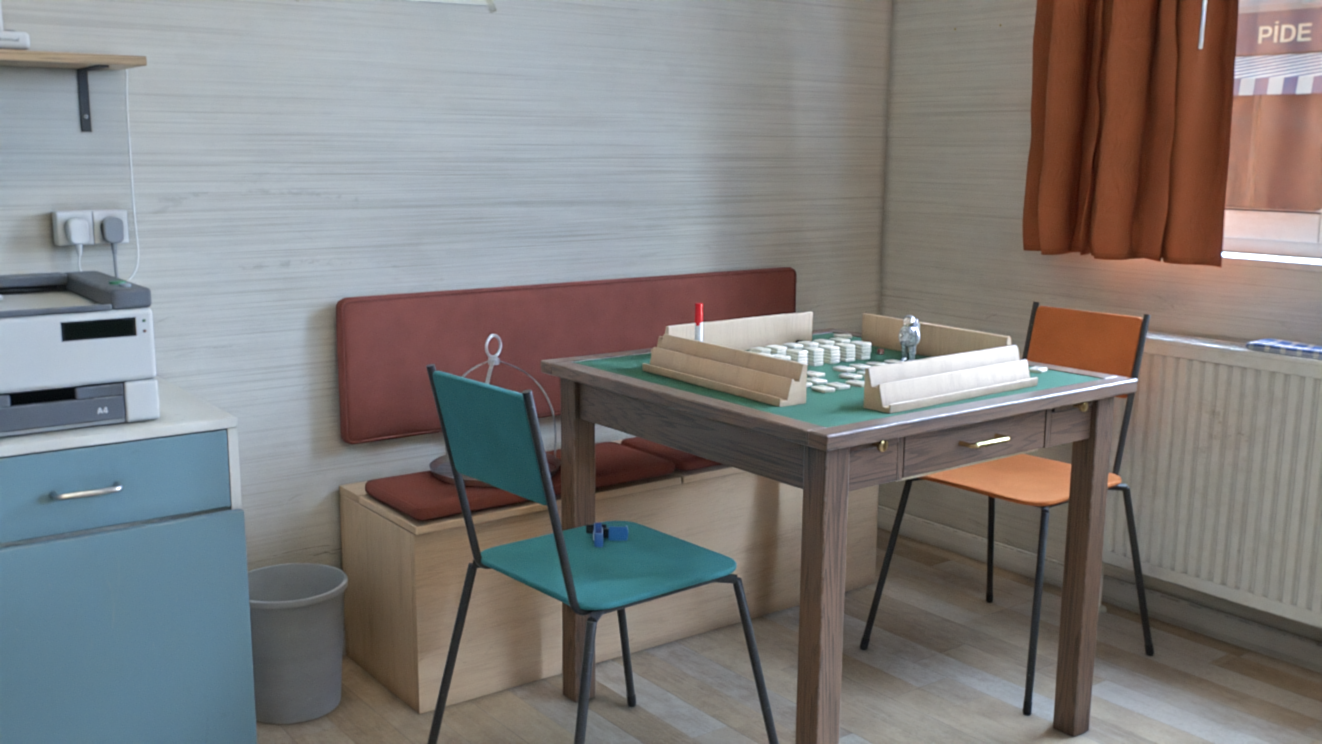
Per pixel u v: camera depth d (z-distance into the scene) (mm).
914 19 3706
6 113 2394
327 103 2770
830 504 2045
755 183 3551
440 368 2965
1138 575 2963
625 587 2161
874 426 2041
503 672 2793
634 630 3003
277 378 2796
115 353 2128
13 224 2430
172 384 2524
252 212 2706
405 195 2915
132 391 2154
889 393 2179
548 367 2624
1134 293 3222
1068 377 2509
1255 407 2868
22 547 2030
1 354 2023
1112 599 3354
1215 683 2862
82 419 2110
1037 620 2695
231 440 2231
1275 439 2832
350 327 2818
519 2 3017
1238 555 2935
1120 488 2911
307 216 2781
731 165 3489
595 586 2164
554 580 2193
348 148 2815
